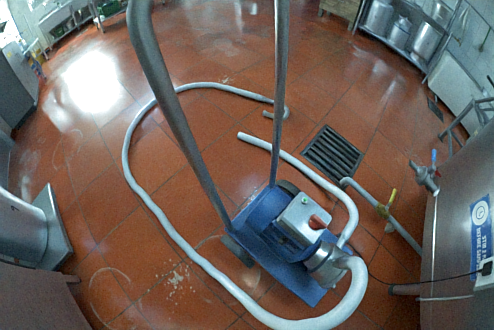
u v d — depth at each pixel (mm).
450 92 1112
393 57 1681
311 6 2358
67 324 287
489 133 224
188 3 2288
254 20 1789
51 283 368
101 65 1433
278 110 394
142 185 845
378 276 627
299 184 857
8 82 704
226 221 528
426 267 390
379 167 902
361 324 521
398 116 1118
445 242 339
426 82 1519
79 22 2503
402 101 1220
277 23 242
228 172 884
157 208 762
